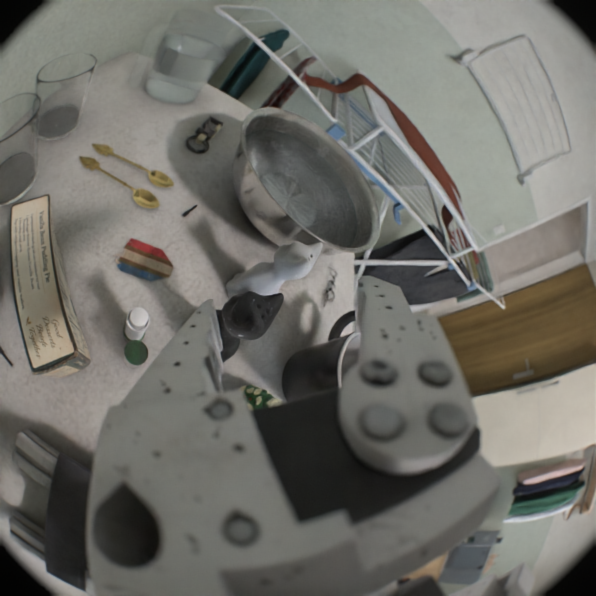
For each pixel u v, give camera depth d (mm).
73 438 126
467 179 1121
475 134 873
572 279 1347
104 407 156
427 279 1060
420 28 505
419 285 1106
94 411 149
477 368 1944
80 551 56
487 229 1391
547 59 292
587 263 1260
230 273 280
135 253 214
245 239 307
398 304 81
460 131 891
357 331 101
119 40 193
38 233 92
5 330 107
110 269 194
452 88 712
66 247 167
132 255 212
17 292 78
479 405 1550
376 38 607
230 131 350
